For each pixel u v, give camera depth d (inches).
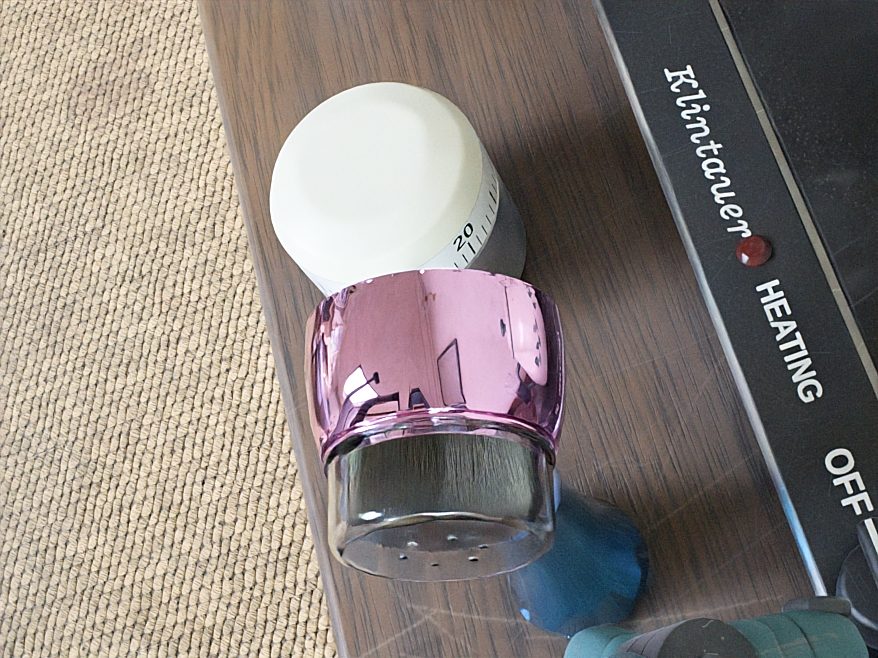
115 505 59.96
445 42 20.27
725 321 15.61
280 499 57.86
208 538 58.13
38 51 70.99
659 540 16.69
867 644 13.88
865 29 16.35
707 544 16.51
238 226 63.52
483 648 16.81
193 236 64.03
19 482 61.76
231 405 60.17
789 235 15.78
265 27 21.32
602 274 18.19
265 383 60.10
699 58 16.95
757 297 15.61
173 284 63.35
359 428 11.70
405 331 11.67
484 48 20.03
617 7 17.55
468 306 11.75
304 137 17.29
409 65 20.30
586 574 15.56
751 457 16.75
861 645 7.45
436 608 17.16
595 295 18.11
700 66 16.90
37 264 65.97
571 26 19.75
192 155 65.76
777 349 15.32
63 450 61.73
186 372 61.43
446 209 16.50
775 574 16.16
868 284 15.20
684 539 16.61
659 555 16.63
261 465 58.69
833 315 15.29
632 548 16.25
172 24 69.12
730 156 16.35
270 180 20.24
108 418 61.69
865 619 13.53
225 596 56.94
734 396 17.09
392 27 20.64
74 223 66.25
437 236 16.54
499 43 19.99
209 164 65.29
